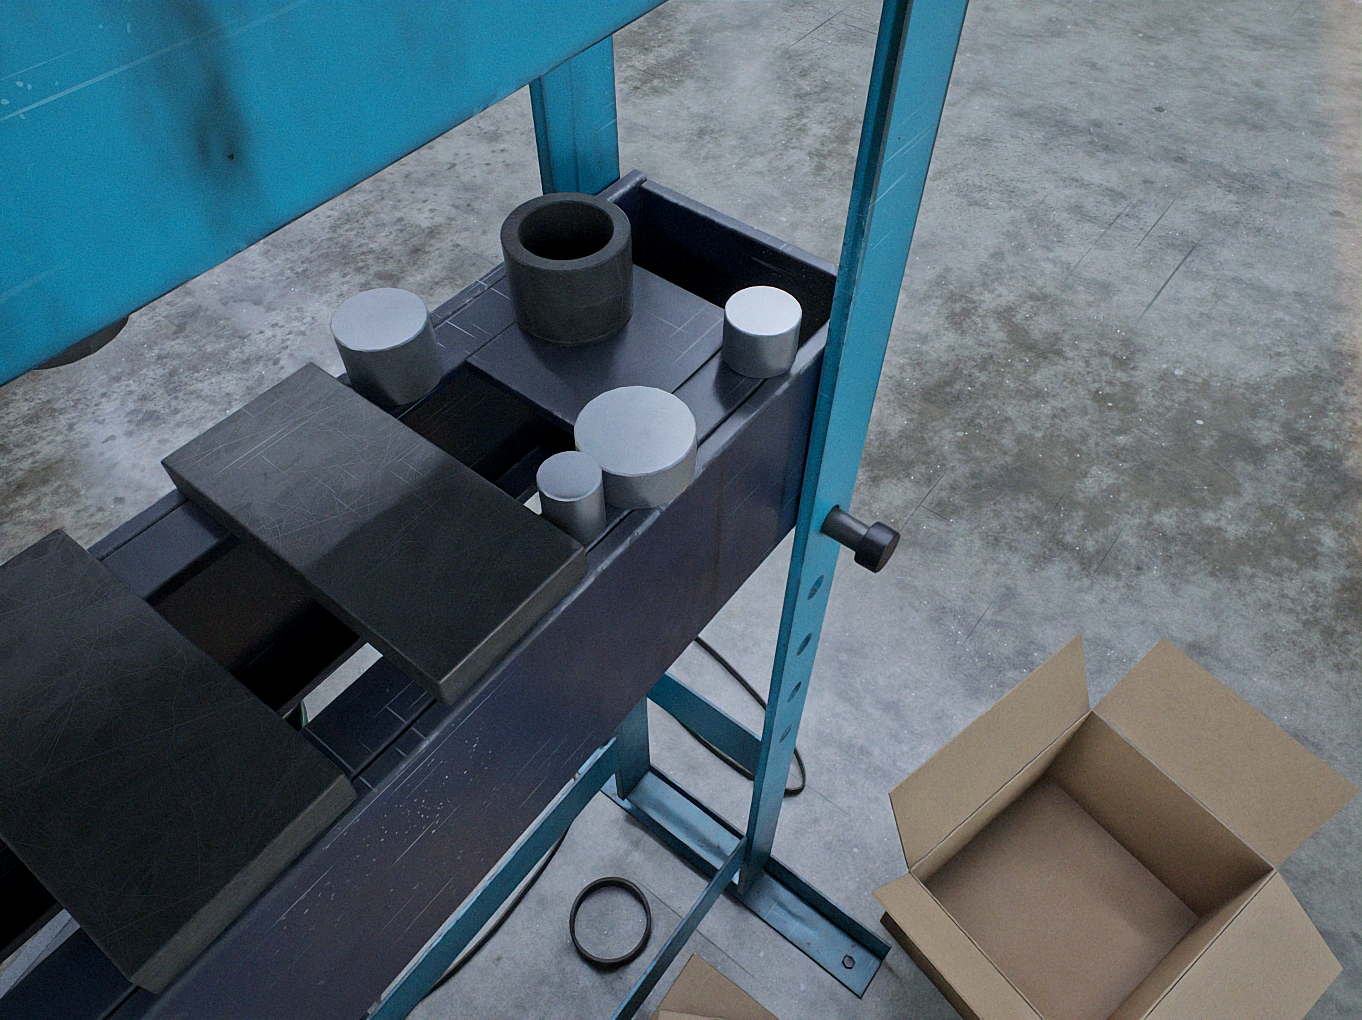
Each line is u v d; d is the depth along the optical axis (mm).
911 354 2308
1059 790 1640
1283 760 1352
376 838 453
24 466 2086
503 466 768
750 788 1644
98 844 393
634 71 3122
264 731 422
